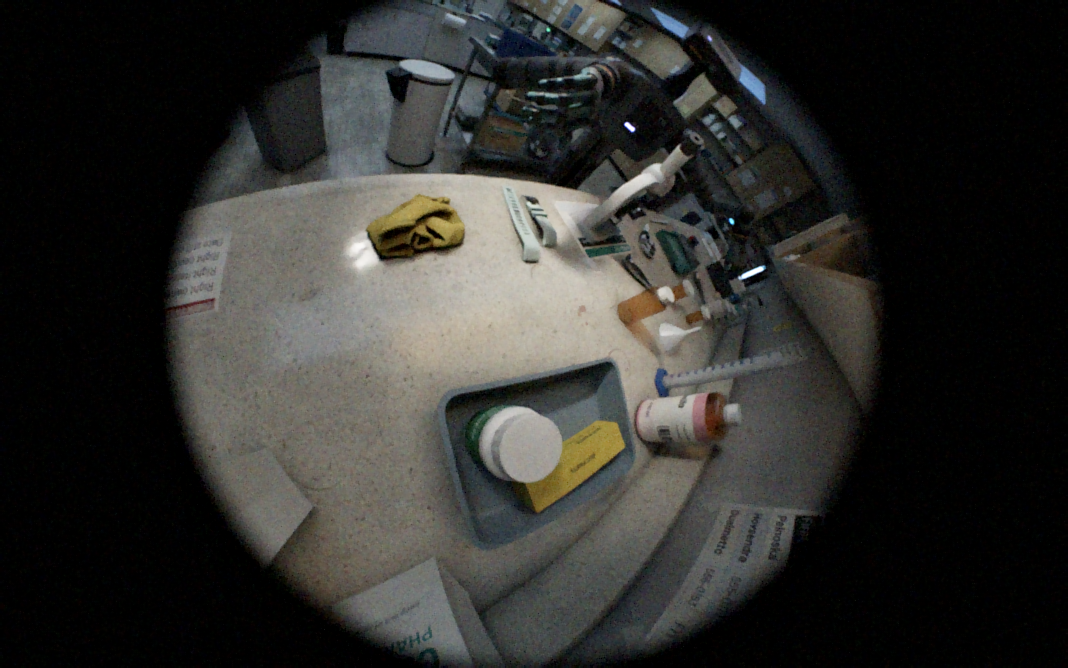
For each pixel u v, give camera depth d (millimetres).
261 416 122
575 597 139
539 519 178
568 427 278
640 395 371
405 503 164
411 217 223
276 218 167
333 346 178
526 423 161
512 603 148
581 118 230
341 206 214
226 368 112
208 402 93
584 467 223
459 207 303
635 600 123
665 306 347
